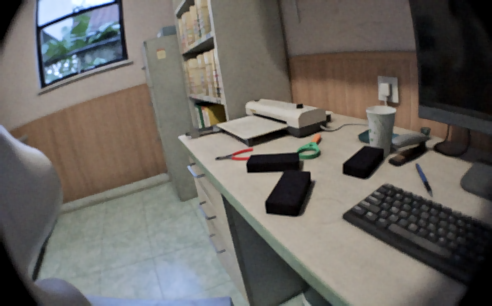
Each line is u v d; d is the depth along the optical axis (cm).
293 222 36.4
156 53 159.5
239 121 91.6
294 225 35.7
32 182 15.8
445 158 43.1
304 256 28.9
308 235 32.8
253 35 104.8
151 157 223.3
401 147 45.4
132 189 220.0
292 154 56.5
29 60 141.3
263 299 85.4
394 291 19.2
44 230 16.3
